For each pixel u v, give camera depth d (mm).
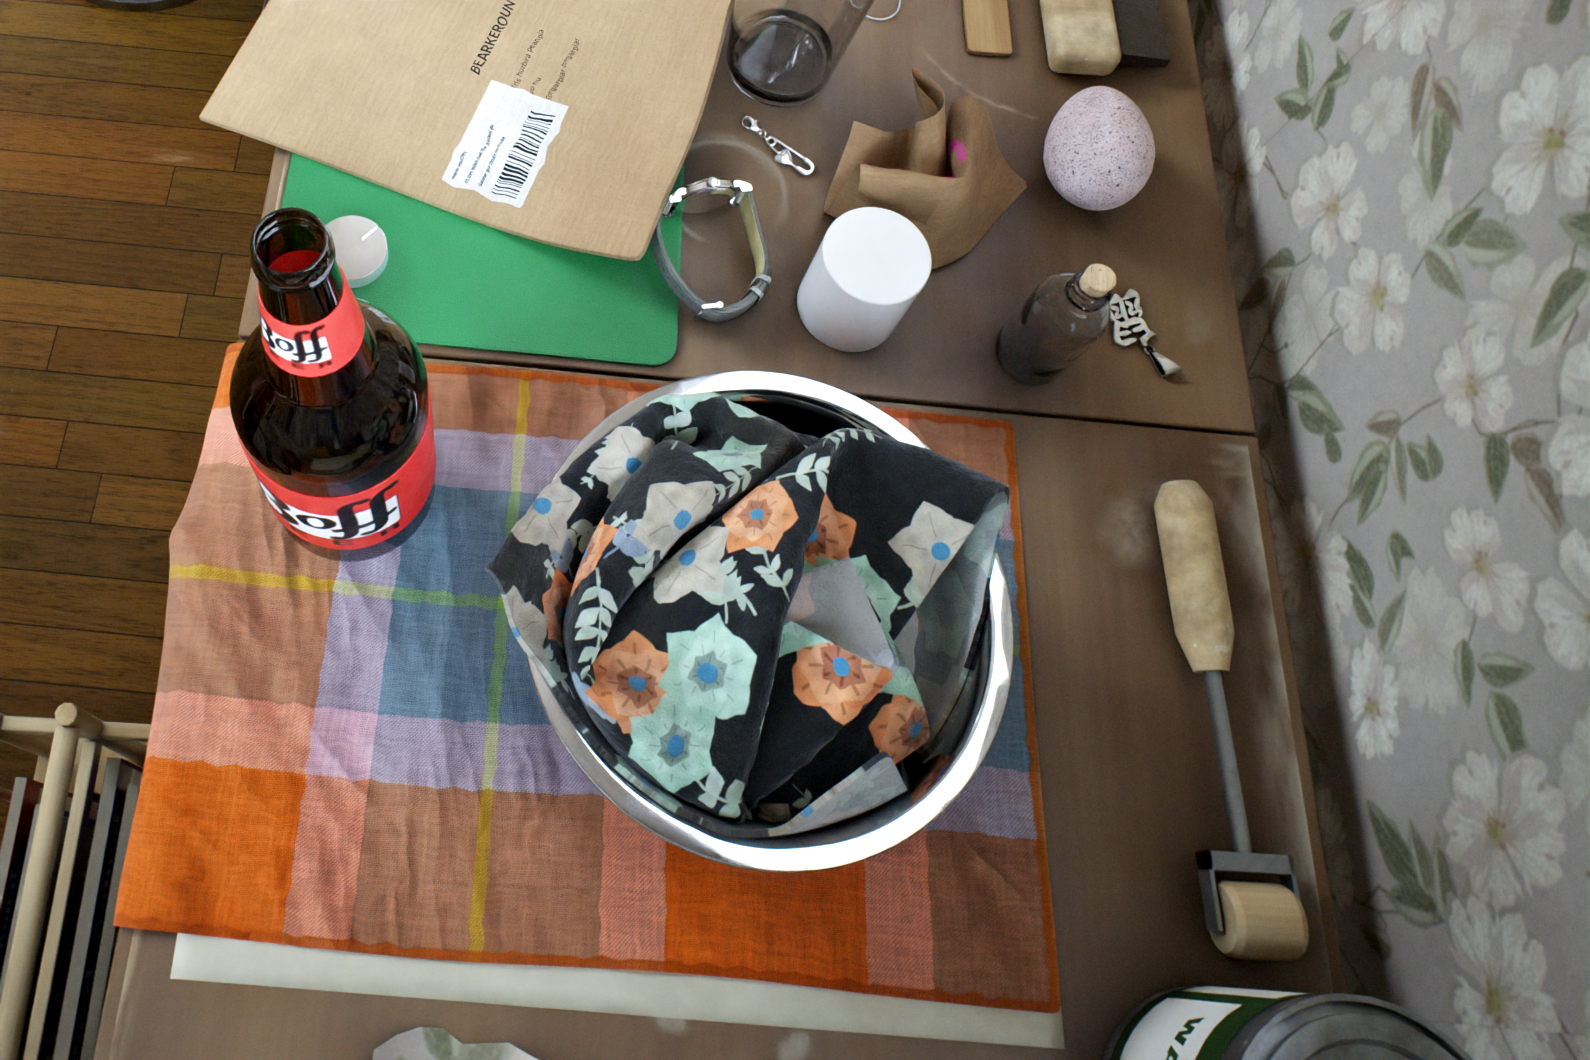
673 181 767
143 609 1461
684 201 767
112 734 1164
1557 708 561
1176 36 862
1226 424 745
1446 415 645
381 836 635
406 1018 604
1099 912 633
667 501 596
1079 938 628
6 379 1572
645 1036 604
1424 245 673
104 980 1076
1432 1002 617
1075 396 749
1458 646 622
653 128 792
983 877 637
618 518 599
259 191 1695
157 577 1477
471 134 802
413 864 631
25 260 1641
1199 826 652
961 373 753
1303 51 799
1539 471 583
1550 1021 549
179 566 687
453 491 711
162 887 621
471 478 714
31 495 1513
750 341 757
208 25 1804
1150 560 709
